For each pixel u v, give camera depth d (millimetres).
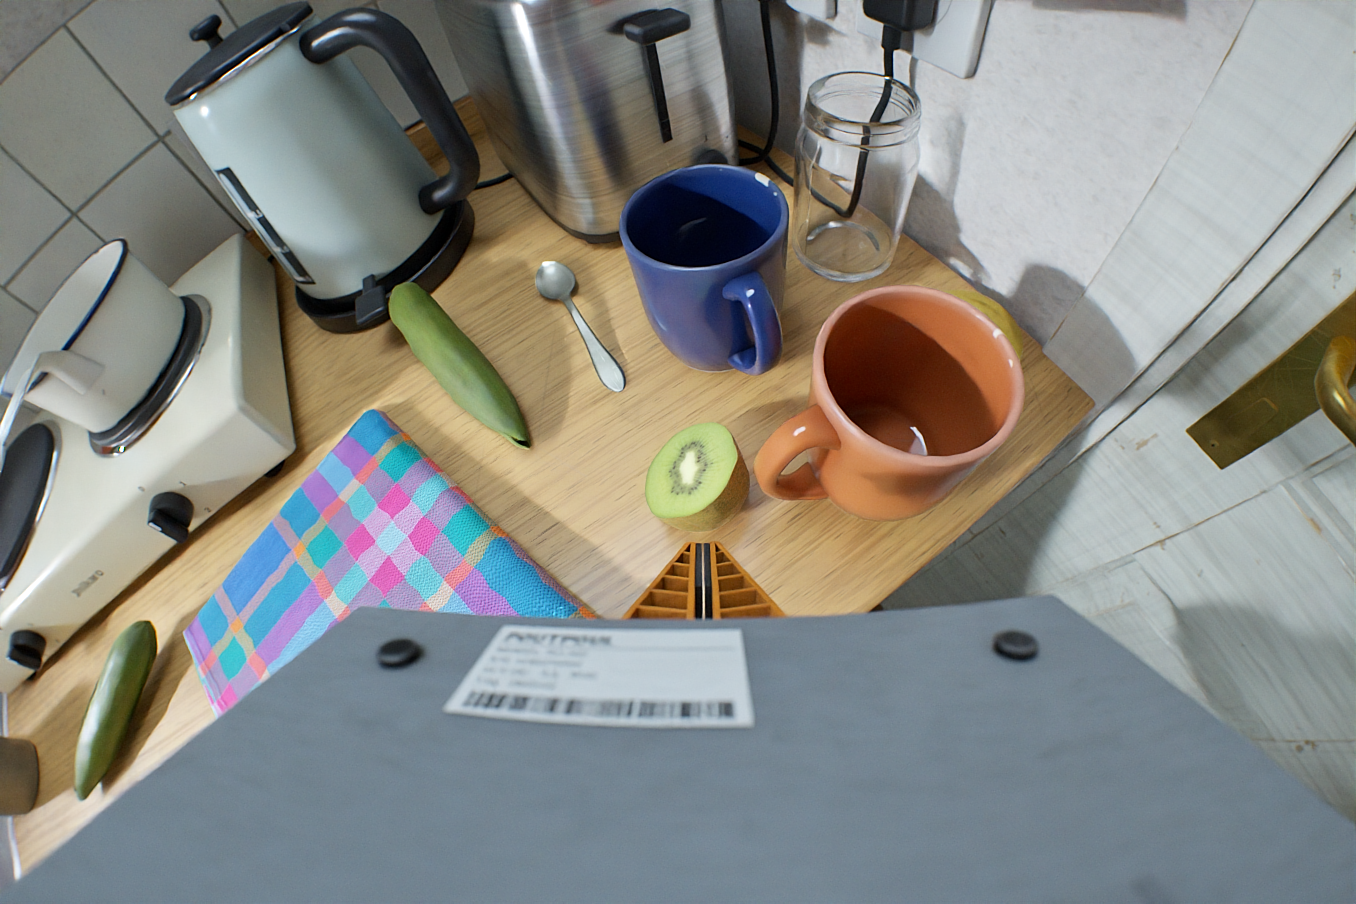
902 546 250
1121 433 303
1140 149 172
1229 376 208
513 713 53
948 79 240
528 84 263
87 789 220
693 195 276
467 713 53
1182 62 133
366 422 320
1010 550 507
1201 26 117
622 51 256
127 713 243
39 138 244
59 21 203
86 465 286
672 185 267
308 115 258
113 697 235
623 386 317
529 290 371
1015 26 186
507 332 355
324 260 330
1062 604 68
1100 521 361
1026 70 198
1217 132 130
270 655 255
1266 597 230
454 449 317
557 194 342
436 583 263
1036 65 191
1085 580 427
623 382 318
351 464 308
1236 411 210
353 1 341
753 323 227
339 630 69
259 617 267
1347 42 72
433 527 278
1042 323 287
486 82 308
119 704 238
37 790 232
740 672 60
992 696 50
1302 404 171
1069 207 225
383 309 334
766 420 294
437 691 56
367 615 75
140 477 266
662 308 260
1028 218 253
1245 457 217
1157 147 164
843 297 326
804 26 302
